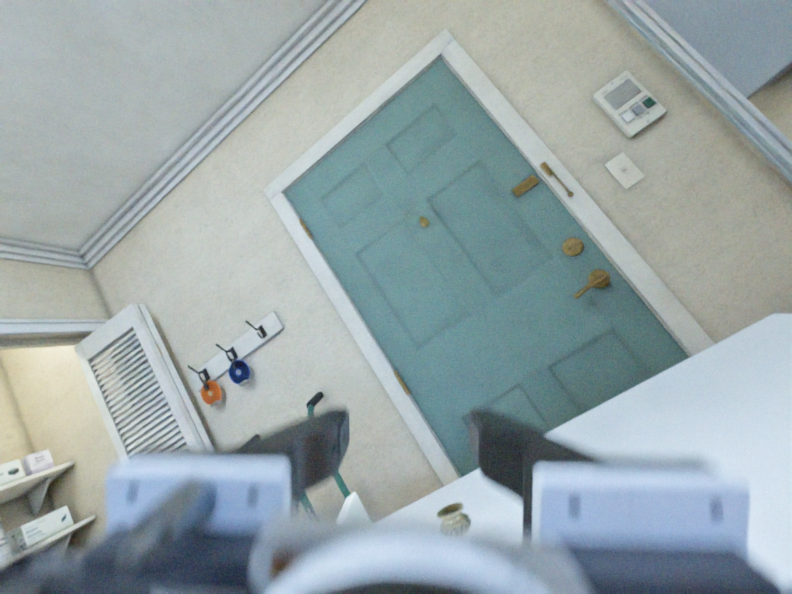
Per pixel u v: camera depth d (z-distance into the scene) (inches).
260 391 53.57
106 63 42.09
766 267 35.87
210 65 49.11
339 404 49.55
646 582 2.20
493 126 44.72
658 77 39.44
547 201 42.43
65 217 56.84
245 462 2.83
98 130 48.18
